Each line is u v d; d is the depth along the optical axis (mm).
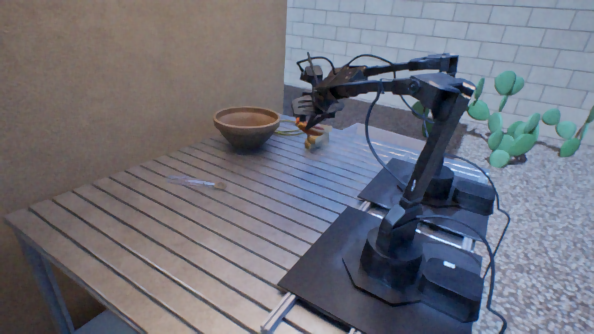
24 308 1097
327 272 737
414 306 669
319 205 1030
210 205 987
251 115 1500
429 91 522
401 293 686
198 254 797
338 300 669
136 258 772
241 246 842
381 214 1007
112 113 1158
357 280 710
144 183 1074
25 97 930
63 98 1013
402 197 652
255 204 1017
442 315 654
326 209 1020
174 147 1442
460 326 635
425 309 665
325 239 840
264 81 1865
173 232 864
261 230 896
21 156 963
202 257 789
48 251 773
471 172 1322
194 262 773
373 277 714
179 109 1405
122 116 1193
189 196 1023
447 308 660
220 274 744
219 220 924
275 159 1305
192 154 1294
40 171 1017
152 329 613
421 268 757
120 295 676
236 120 1479
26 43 898
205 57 1445
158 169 1165
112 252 784
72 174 1102
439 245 851
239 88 1698
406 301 668
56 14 936
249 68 1720
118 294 678
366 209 1001
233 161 1263
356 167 1290
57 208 923
